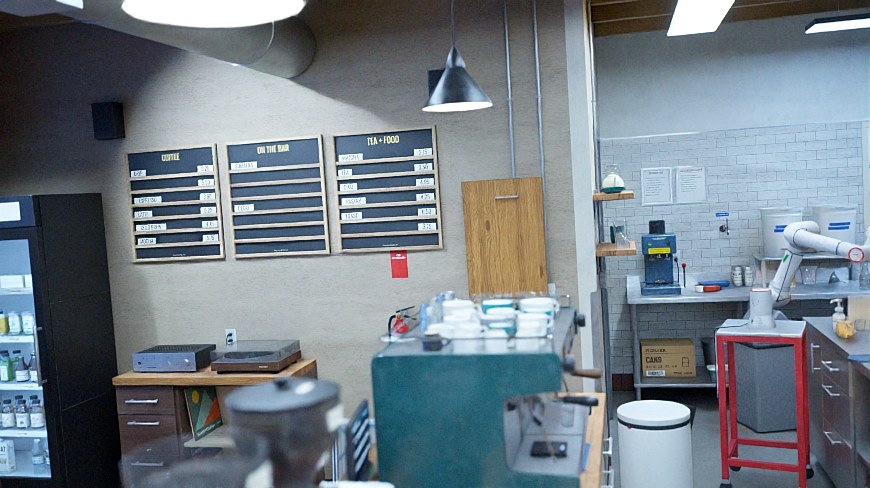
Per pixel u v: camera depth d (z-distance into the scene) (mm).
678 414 3810
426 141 4539
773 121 6418
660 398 6567
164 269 5016
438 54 4494
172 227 4966
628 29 6261
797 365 4296
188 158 4901
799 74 6345
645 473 3804
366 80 4605
